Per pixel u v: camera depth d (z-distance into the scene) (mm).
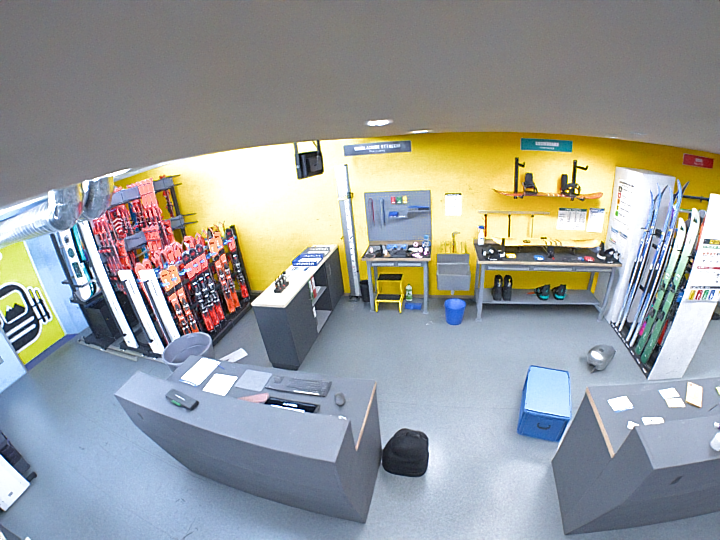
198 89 185
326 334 3993
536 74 222
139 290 3346
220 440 1372
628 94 244
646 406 1321
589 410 1513
